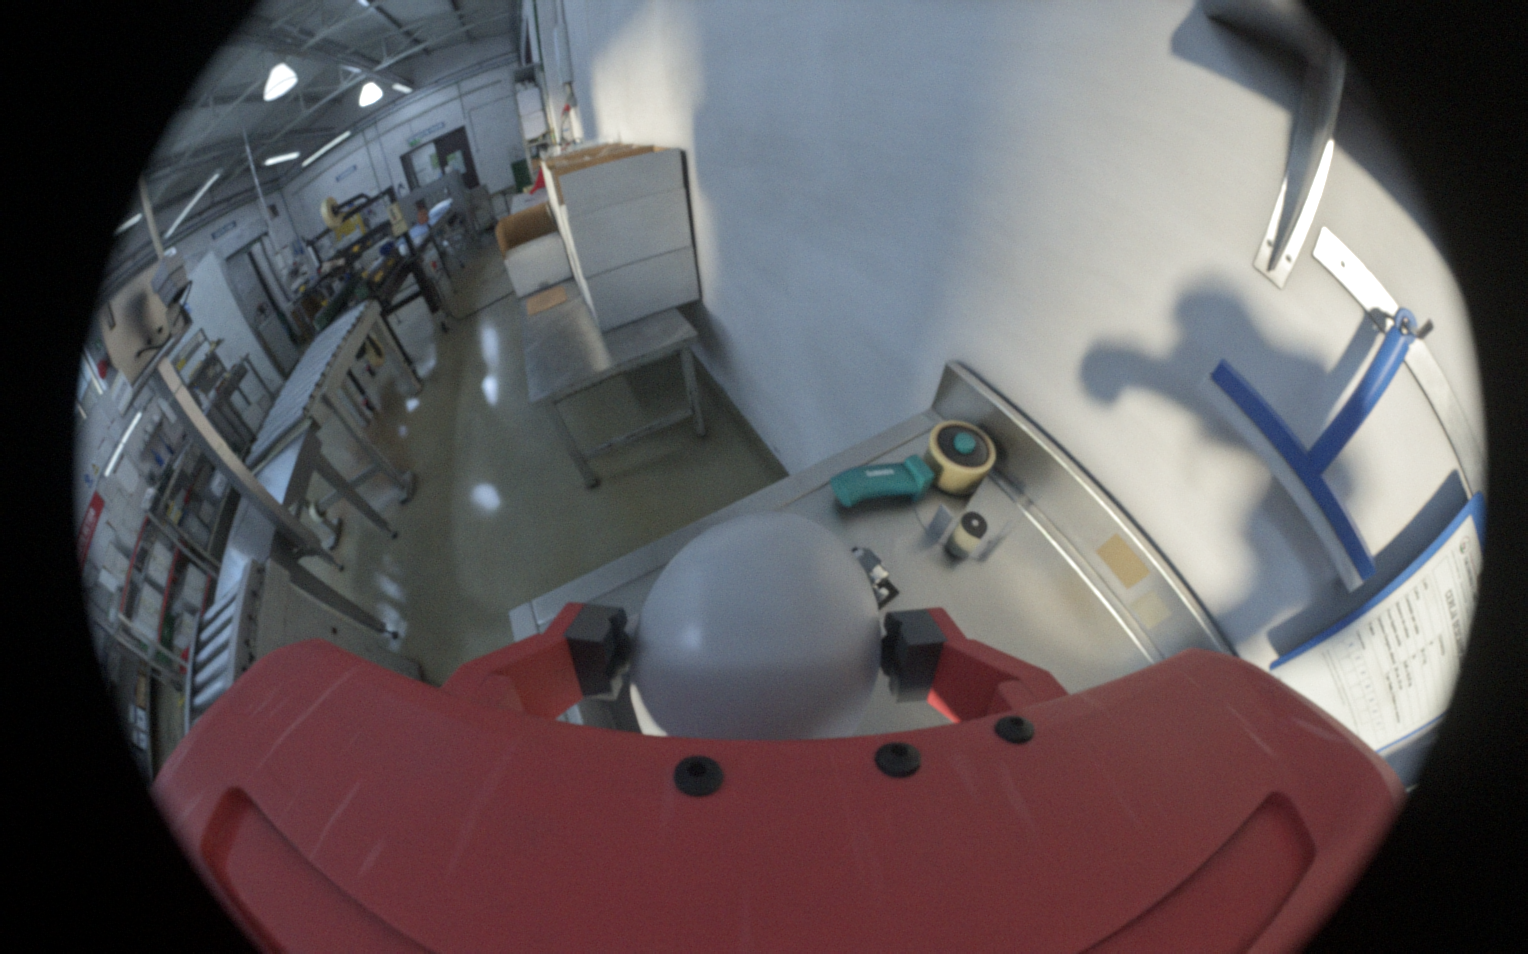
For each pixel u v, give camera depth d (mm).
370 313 1420
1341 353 90
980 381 540
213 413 1214
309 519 1347
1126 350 321
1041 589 424
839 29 364
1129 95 162
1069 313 367
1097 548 414
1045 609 408
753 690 69
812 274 783
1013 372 480
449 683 51
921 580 441
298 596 541
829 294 767
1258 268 145
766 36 473
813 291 810
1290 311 131
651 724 74
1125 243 265
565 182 865
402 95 3641
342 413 1047
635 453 1615
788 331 985
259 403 1782
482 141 6124
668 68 803
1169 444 309
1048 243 345
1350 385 88
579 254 1059
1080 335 366
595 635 77
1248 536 233
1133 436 351
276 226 2974
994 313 464
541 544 1347
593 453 1405
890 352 691
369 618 925
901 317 625
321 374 970
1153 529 357
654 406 1788
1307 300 110
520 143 5943
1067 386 412
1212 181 146
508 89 5455
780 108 578
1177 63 95
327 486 1504
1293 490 145
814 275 779
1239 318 187
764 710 68
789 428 1250
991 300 458
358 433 1152
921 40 293
